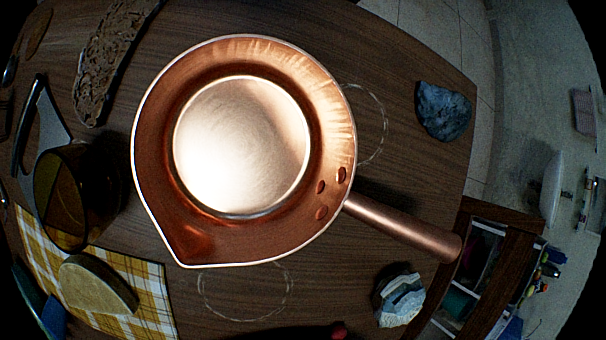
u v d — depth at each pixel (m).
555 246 0.643
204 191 0.198
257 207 0.213
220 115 0.195
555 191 0.617
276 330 0.237
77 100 0.137
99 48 0.138
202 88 0.187
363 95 0.234
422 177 0.269
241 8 0.189
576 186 0.550
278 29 0.202
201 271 0.205
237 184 0.206
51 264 0.133
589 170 0.397
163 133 0.174
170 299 0.197
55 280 0.132
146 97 0.111
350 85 0.229
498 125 1.404
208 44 0.120
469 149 0.297
